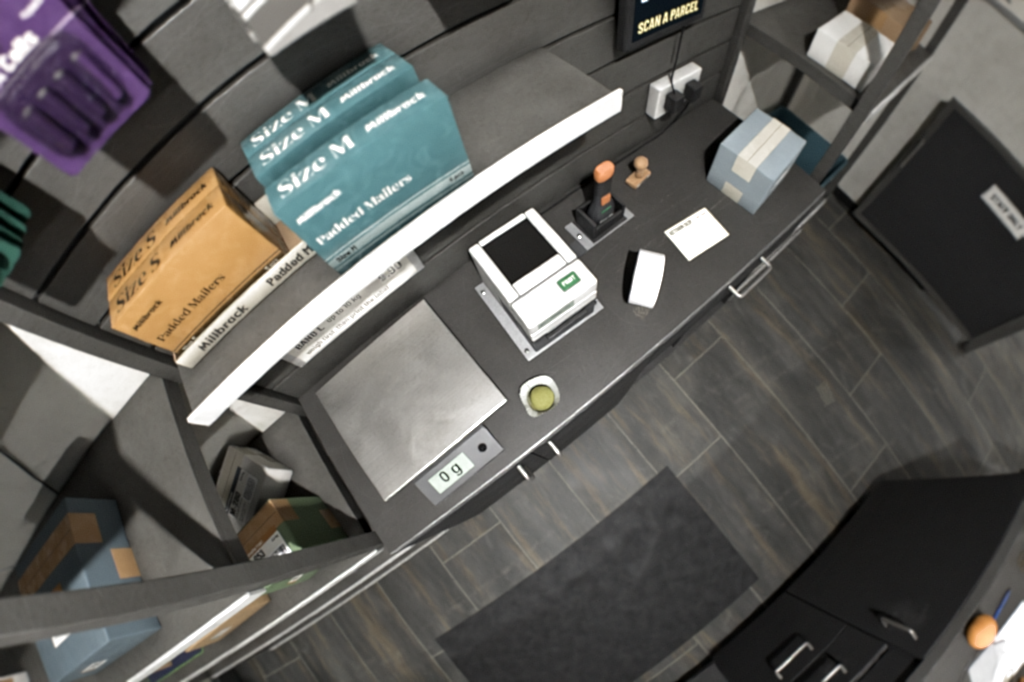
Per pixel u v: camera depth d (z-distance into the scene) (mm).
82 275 318
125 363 430
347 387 792
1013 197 839
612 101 469
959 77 833
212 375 435
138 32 204
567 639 1419
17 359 306
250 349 437
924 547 825
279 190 330
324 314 450
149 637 393
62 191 244
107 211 300
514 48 501
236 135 358
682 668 1328
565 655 1401
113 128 178
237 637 733
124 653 381
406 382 780
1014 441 1296
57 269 291
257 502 729
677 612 1398
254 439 881
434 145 379
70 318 336
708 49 755
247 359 418
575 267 697
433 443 742
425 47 425
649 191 893
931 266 1394
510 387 807
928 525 878
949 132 945
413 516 759
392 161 363
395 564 1466
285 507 670
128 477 466
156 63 238
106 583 355
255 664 1486
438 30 413
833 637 859
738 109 1158
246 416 794
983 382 1419
